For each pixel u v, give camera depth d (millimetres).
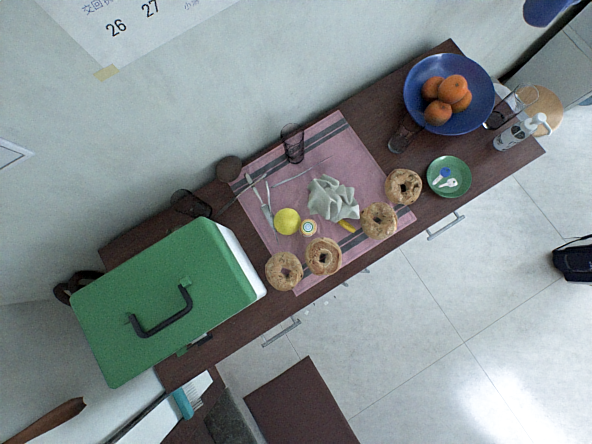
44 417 633
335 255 658
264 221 708
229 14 381
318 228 700
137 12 317
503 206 1604
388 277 1568
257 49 461
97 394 831
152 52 368
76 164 461
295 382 1498
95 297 506
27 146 386
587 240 1555
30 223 523
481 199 1616
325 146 733
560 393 1441
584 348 1469
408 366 1491
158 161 572
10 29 271
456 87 649
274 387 1498
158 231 717
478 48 1026
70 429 712
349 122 743
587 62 1233
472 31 867
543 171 1627
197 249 513
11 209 468
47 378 731
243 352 1536
